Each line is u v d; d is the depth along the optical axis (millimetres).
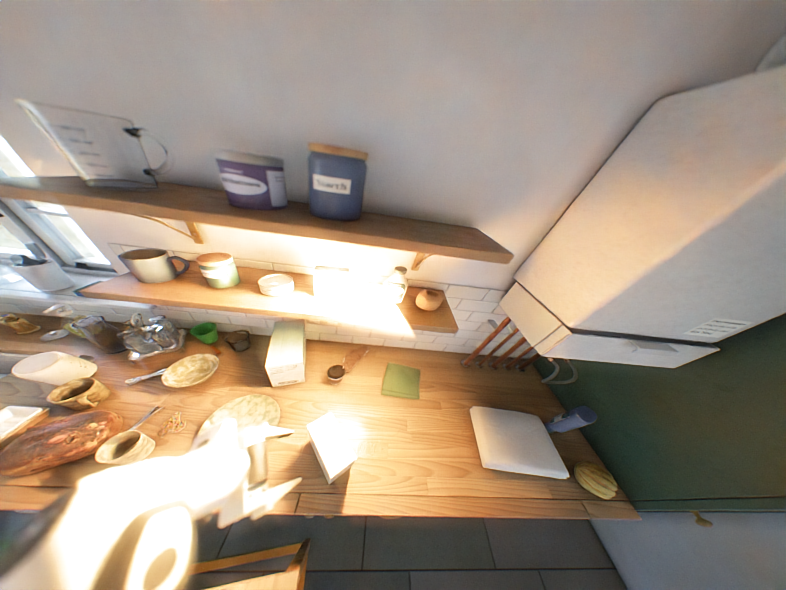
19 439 504
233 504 315
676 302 423
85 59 387
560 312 515
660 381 625
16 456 477
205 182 531
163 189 453
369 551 941
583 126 446
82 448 520
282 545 921
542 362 1026
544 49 372
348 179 380
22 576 175
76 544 192
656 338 541
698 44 366
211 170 512
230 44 373
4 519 875
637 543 956
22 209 771
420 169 505
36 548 183
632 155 431
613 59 380
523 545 1026
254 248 664
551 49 372
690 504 530
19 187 332
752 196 283
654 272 371
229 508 314
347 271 564
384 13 348
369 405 771
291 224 371
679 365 569
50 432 518
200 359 796
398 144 471
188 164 504
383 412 757
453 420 768
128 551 198
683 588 816
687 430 557
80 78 405
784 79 274
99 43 374
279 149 481
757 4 337
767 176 271
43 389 664
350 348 995
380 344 1028
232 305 523
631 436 661
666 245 352
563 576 960
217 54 381
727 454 494
